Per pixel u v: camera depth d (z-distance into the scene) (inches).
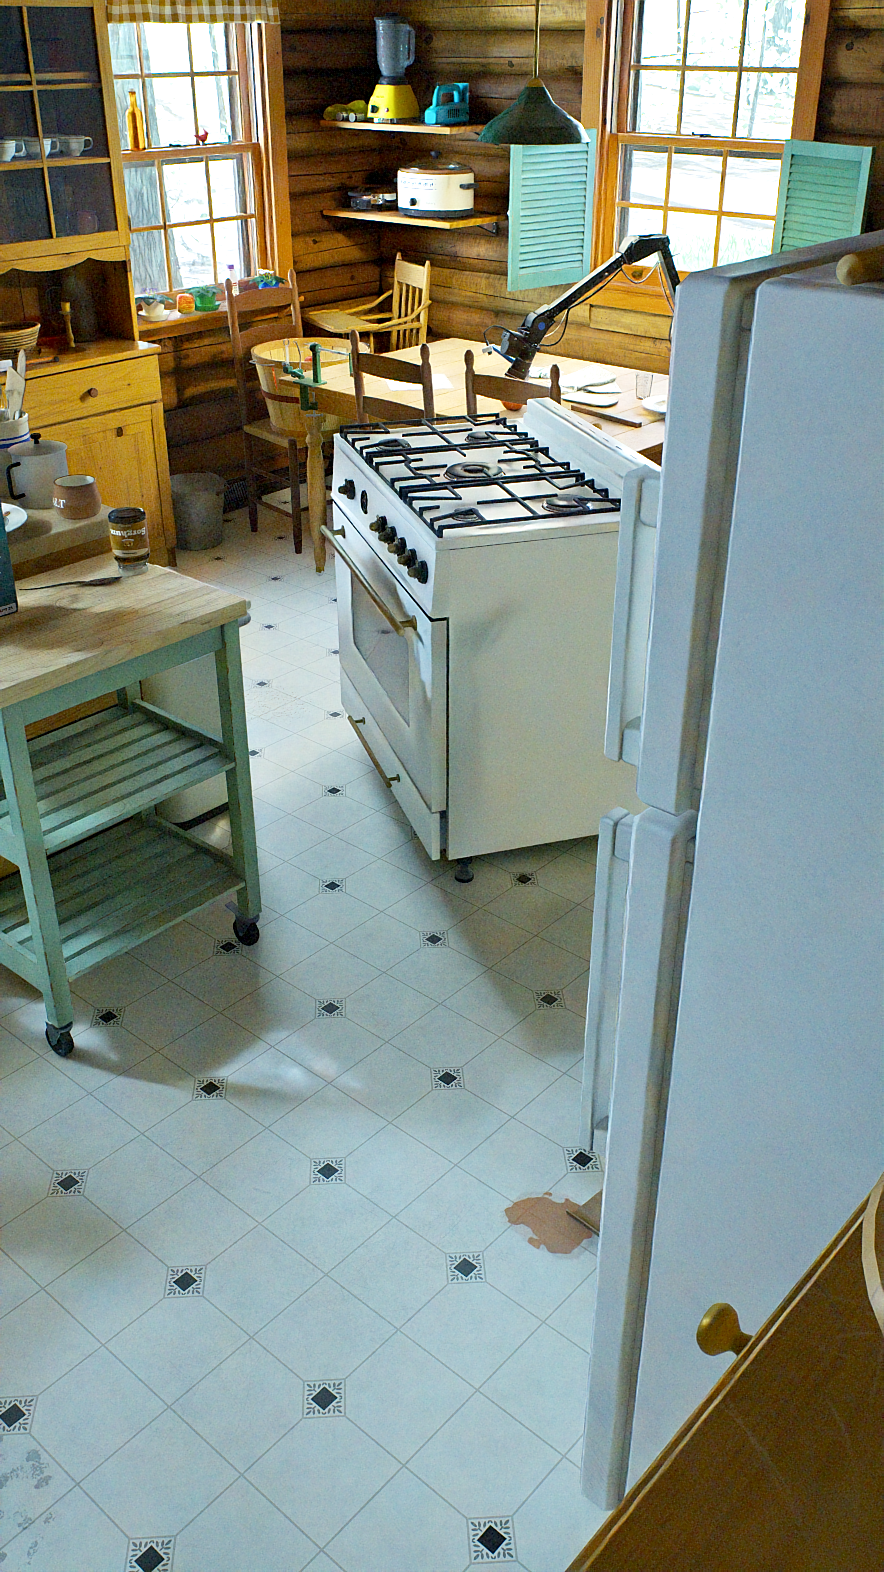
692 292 40.73
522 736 122.69
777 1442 17.99
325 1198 95.40
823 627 42.00
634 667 49.69
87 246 180.85
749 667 44.39
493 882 130.57
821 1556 16.65
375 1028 111.57
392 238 237.43
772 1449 17.91
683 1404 61.80
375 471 127.82
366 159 231.16
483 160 219.50
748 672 44.49
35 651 96.31
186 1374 82.96
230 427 228.07
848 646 41.67
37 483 115.99
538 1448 78.61
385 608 121.13
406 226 235.78
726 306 40.31
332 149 225.39
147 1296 88.06
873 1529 16.95
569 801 127.83
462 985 116.56
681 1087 54.03
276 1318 86.54
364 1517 74.99
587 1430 67.97
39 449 115.38
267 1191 95.98
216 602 104.45
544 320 166.16
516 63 208.19
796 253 44.39
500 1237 92.30
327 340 212.26
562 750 124.79
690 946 50.83
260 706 164.45
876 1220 16.51
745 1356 19.80
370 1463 77.80
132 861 119.40
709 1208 55.61
